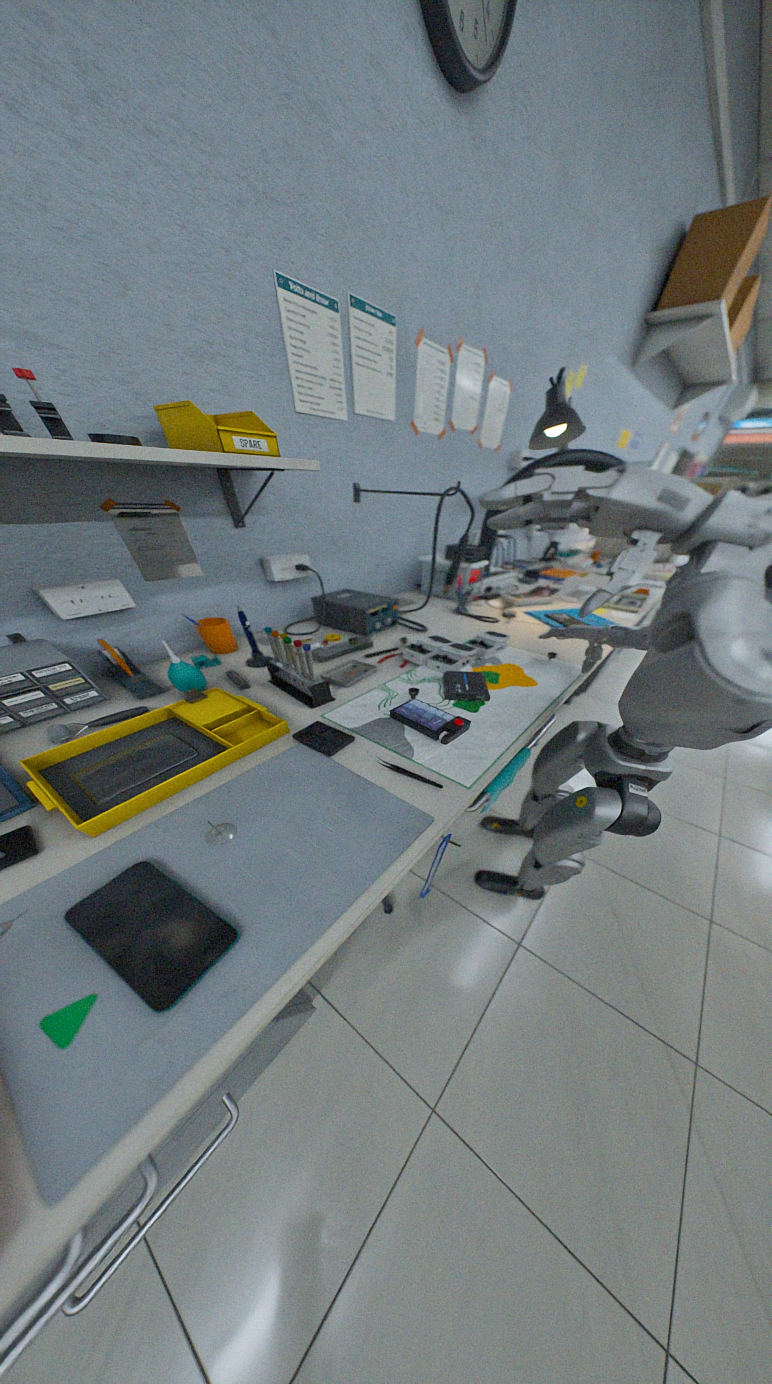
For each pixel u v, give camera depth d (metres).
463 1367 0.463
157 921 0.318
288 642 0.580
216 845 0.393
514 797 1.318
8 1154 0.213
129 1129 0.221
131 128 0.422
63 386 0.490
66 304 0.455
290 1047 0.719
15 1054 0.248
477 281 0.867
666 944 0.905
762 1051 0.736
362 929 0.913
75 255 0.441
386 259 0.695
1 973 0.287
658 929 0.935
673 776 1.442
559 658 0.862
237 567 0.817
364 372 0.782
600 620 1.119
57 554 0.579
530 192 0.841
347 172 0.584
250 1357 0.464
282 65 0.477
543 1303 0.501
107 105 0.403
